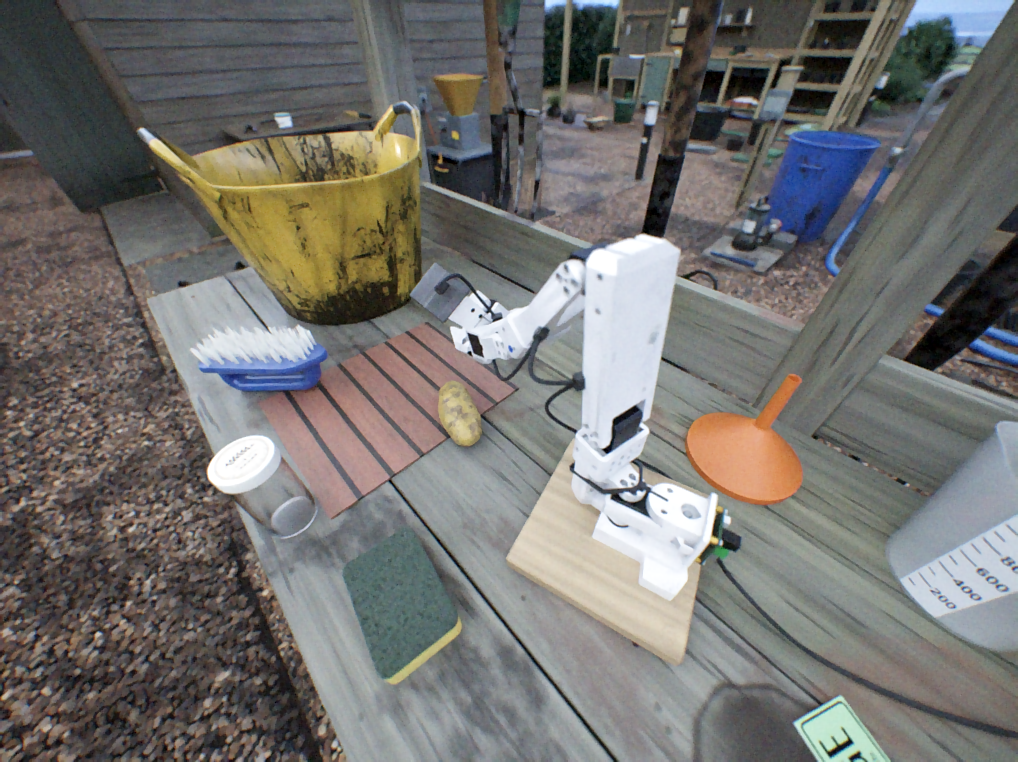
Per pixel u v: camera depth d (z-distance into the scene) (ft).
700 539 0.891
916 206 0.973
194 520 4.137
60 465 4.667
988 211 0.893
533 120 14.749
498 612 1.040
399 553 1.051
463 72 11.936
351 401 1.611
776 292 7.603
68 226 10.416
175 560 3.815
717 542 0.875
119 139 11.334
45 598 3.585
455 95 9.514
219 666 3.181
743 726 0.860
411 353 1.848
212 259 8.864
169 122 8.084
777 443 1.275
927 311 6.982
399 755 0.831
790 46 20.106
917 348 1.444
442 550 1.159
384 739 0.850
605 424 0.836
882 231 1.041
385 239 1.818
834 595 1.060
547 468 1.373
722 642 0.981
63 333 6.692
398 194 1.751
